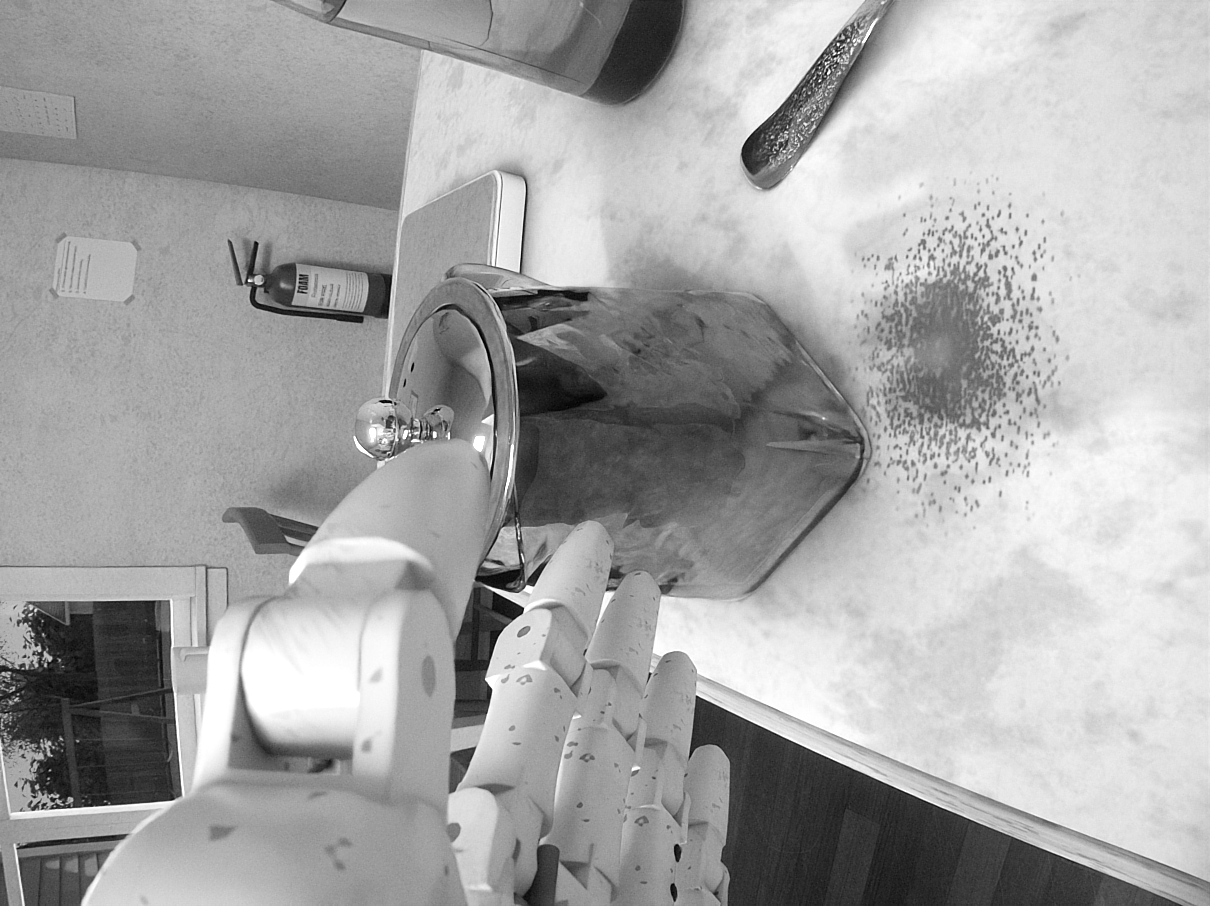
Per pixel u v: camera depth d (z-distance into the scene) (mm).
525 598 476
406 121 1353
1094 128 206
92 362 1688
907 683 262
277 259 1940
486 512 76
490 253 480
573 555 154
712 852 153
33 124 1262
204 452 1883
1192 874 171
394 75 1131
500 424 216
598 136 428
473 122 563
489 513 219
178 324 1808
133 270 1720
